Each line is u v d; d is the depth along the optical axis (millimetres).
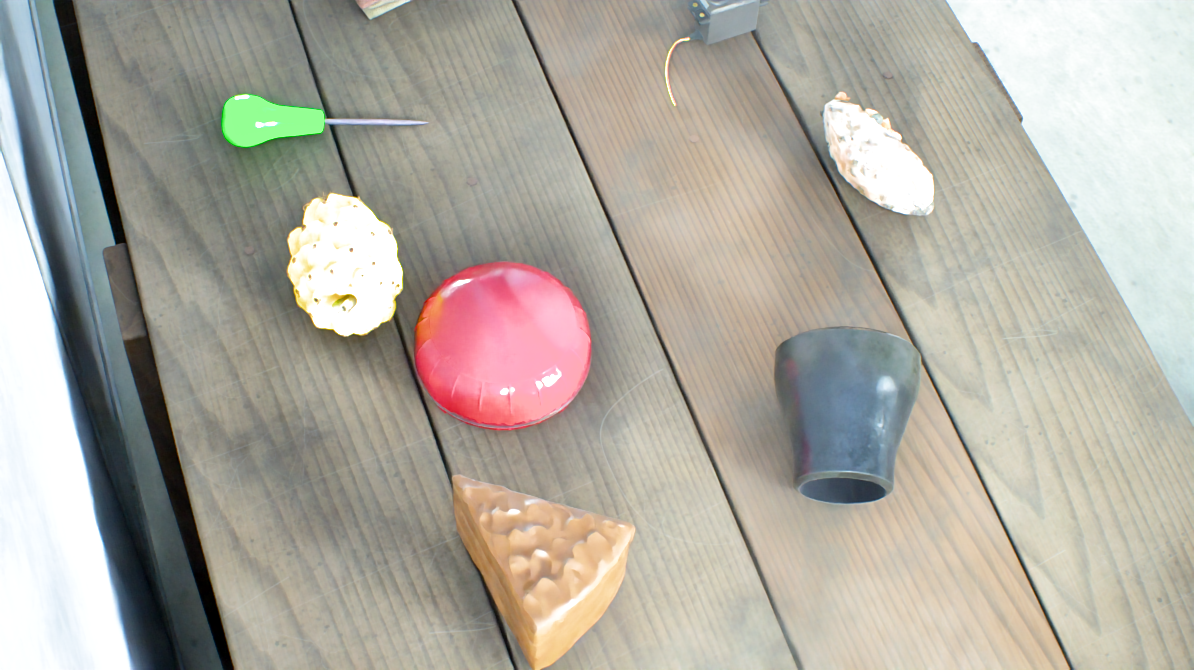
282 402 1172
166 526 1866
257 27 1347
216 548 1114
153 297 1215
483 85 1317
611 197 1262
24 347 942
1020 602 1096
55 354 1172
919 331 1204
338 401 1172
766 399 1175
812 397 1097
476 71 1324
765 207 1258
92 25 1350
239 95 1268
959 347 1197
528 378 1134
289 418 1165
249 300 1214
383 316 1176
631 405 1172
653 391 1178
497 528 1048
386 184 1267
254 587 1100
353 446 1154
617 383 1181
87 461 1221
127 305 1241
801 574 1107
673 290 1220
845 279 1226
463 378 1136
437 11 1356
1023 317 1210
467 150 1284
